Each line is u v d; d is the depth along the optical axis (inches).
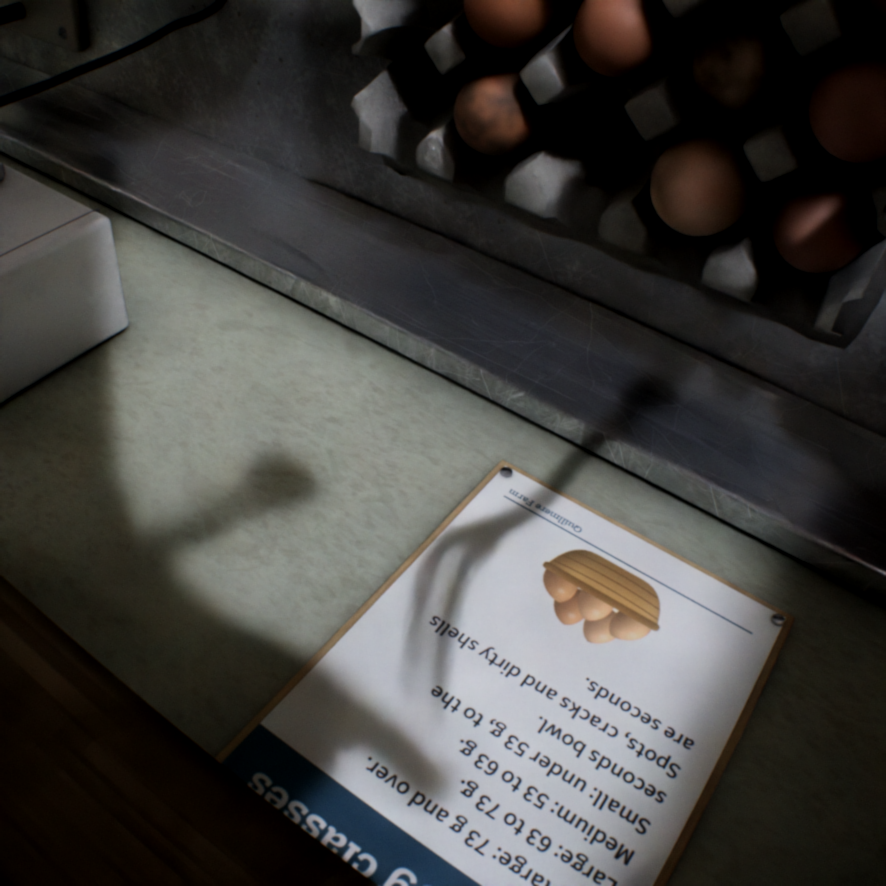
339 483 15.91
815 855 11.32
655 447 16.20
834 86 12.06
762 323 17.41
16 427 16.22
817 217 13.35
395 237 20.98
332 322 19.51
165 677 12.66
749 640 13.76
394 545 14.95
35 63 27.55
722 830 11.56
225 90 22.93
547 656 13.27
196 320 19.17
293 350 18.66
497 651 13.27
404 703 12.48
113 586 13.77
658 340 18.75
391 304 18.87
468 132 16.16
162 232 21.80
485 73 16.00
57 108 25.30
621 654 13.40
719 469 15.90
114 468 15.68
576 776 11.83
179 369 17.89
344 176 22.13
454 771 11.75
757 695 13.03
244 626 13.47
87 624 13.19
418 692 12.63
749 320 17.55
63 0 24.12
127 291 19.78
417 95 18.67
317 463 16.23
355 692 12.54
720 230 14.72
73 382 17.31
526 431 17.38
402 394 17.89
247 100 22.65
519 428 17.43
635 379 17.67
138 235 21.61
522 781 11.72
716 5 13.20
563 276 19.80
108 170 22.49
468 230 20.71
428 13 17.11
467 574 14.33
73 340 17.35
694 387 17.65
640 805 11.56
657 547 15.14
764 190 14.99
